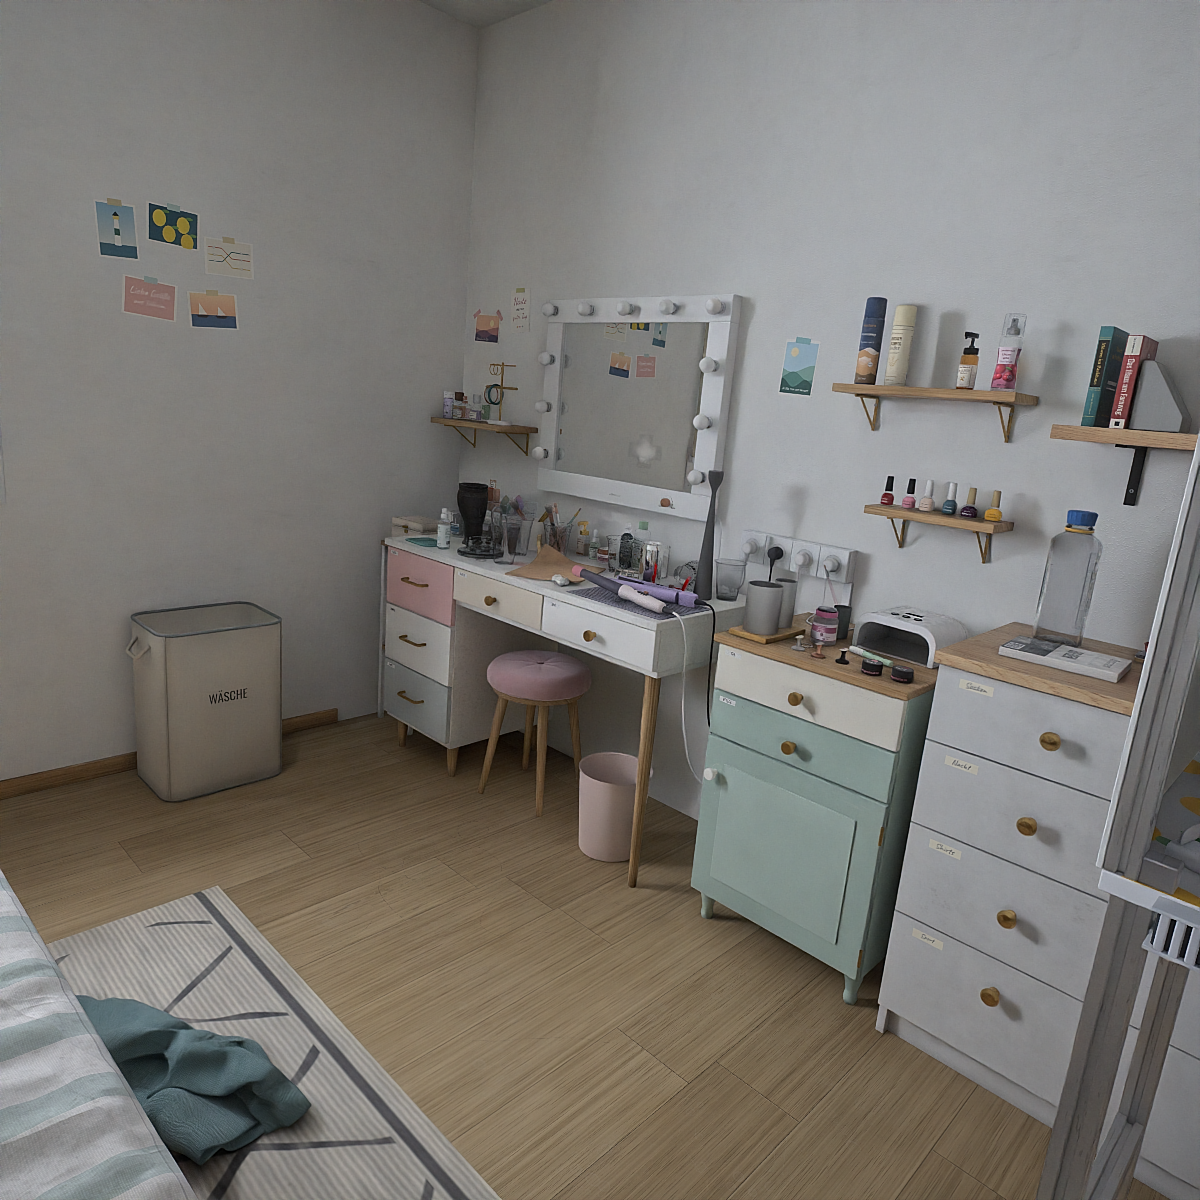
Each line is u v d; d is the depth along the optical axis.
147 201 2.368
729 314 2.326
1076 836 1.465
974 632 1.991
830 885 1.825
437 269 3.075
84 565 2.453
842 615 1.999
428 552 2.657
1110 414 1.699
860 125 2.059
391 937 1.965
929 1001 1.688
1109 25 1.682
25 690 2.413
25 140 2.147
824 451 2.215
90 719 2.555
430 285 3.069
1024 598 1.905
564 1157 1.434
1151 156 1.656
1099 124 1.711
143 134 2.328
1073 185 1.755
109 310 2.360
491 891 2.181
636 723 2.797
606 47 2.593
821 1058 1.706
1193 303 1.633
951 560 2.011
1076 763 1.453
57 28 2.144
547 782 2.826
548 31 2.757
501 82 2.938
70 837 2.261
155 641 2.382
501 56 2.925
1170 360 1.668
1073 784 1.460
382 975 1.837
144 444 2.498
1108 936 0.842
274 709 2.643
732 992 1.878
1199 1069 1.370
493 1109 1.518
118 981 1.744
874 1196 1.411
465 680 2.716
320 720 3.114
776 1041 1.742
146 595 2.594
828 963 1.854
